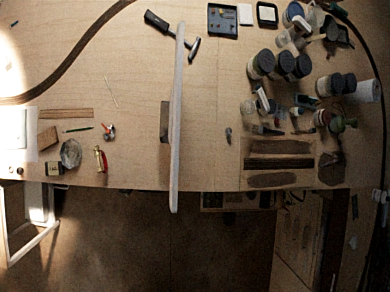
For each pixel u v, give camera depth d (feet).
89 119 2.973
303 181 3.436
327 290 3.955
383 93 3.716
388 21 3.697
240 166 3.271
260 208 4.439
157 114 3.107
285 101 3.363
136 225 6.546
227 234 6.952
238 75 3.237
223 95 3.221
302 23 2.549
